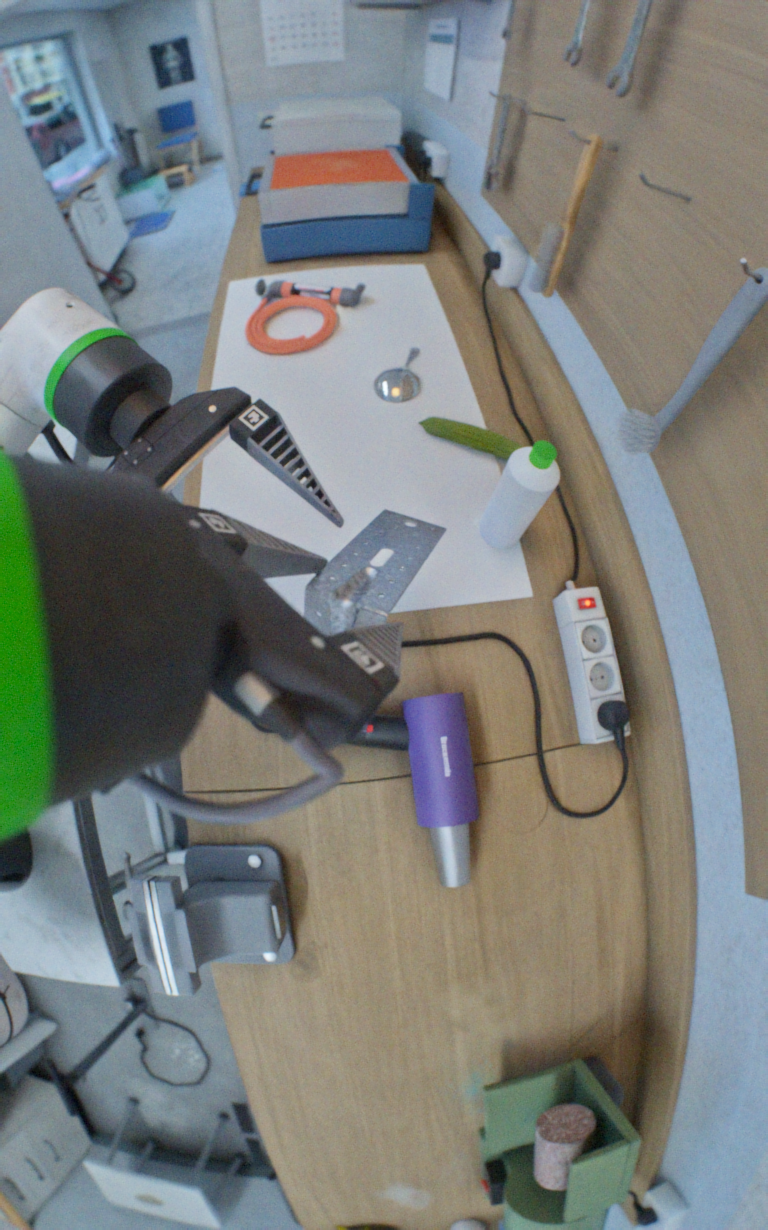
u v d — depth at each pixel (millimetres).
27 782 62
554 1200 157
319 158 742
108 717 80
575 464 603
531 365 673
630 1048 369
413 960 439
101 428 293
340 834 491
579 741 526
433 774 449
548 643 566
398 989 425
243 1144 818
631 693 523
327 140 791
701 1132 180
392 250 833
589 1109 240
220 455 650
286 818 495
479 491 634
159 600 93
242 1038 390
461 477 641
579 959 431
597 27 151
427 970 434
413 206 713
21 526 62
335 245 804
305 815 497
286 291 753
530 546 609
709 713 389
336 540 606
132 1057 944
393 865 479
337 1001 417
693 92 133
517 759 520
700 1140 171
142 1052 952
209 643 108
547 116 316
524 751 523
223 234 2391
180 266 2249
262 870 461
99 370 262
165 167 3104
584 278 447
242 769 512
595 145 268
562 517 625
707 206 210
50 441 360
